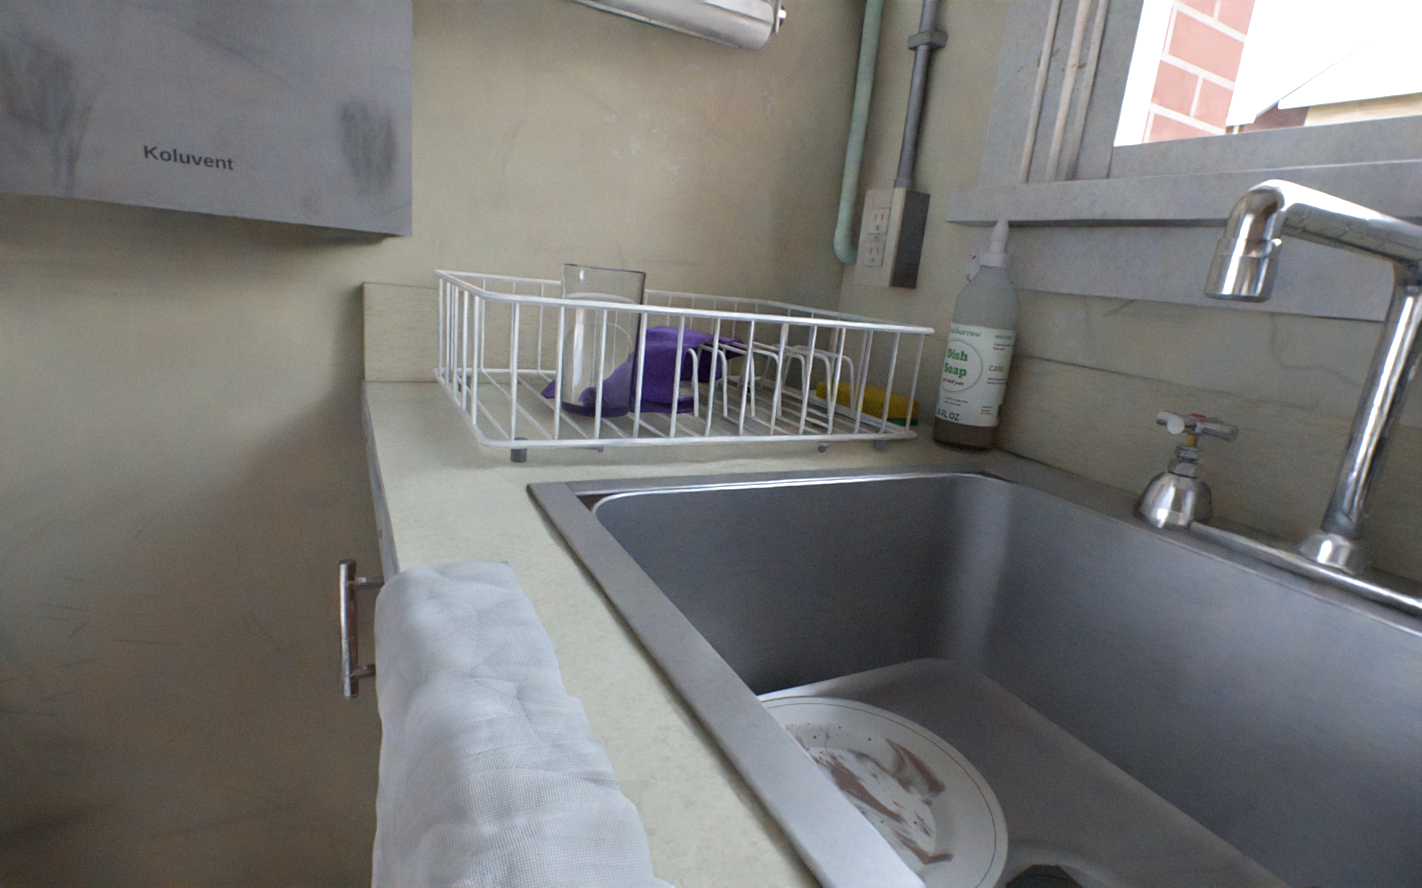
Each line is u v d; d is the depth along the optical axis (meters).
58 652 0.679
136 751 0.732
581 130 0.789
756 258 0.935
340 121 0.595
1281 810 0.429
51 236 0.604
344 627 0.548
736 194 0.898
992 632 0.618
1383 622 0.393
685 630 0.295
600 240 0.830
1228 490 0.556
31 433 0.630
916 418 0.855
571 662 0.270
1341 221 0.328
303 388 0.722
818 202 0.959
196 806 0.773
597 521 0.406
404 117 0.616
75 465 0.650
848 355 0.967
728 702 0.249
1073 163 0.716
